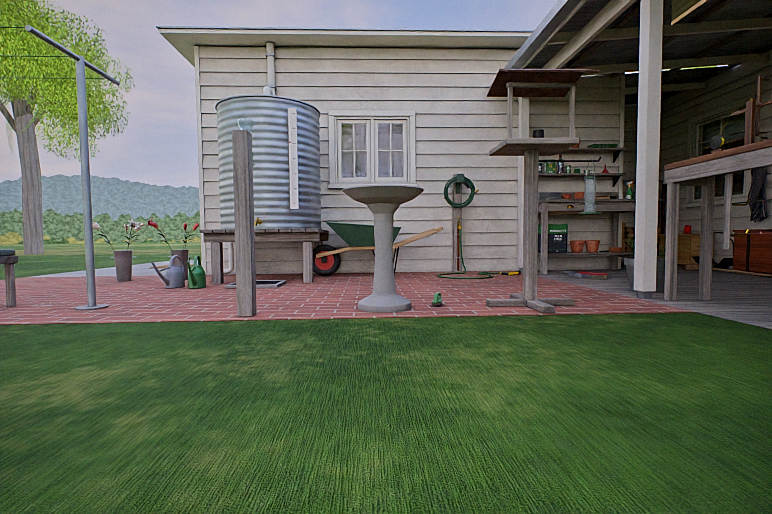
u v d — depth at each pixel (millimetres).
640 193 2860
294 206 4078
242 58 5080
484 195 5293
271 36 4844
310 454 847
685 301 2724
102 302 2944
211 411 1064
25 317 2393
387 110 5154
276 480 757
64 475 780
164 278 3685
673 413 1024
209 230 3983
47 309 2666
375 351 1610
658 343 1686
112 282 4347
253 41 4962
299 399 1137
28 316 2424
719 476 755
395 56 5140
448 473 774
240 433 942
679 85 5767
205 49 5049
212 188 5142
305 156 4225
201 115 5095
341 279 4416
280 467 800
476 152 5245
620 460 812
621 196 5348
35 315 2454
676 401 1097
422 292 3304
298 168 4161
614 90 5287
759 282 3750
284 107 4043
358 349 1642
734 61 4871
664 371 1339
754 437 899
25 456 850
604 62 4830
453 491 719
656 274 3116
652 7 2746
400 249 5286
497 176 5276
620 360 1462
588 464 799
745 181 5254
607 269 5364
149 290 3621
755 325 1989
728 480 743
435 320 2200
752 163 2146
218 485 743
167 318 2318
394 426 969
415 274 4924
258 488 733
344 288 3620
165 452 861
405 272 5222
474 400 1118
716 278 4129
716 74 5519
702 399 1109
